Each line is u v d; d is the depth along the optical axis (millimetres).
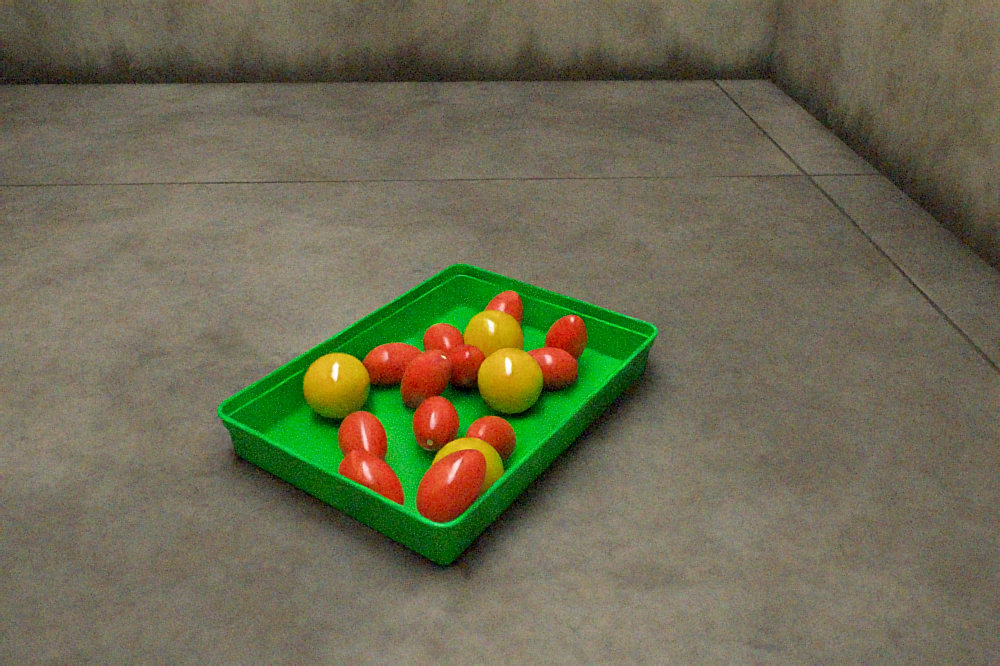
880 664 718
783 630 747
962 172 1424
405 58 2200
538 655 723
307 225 1460
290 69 2197
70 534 838
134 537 835
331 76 2212
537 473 902
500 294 1143
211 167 1690
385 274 1310
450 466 778
